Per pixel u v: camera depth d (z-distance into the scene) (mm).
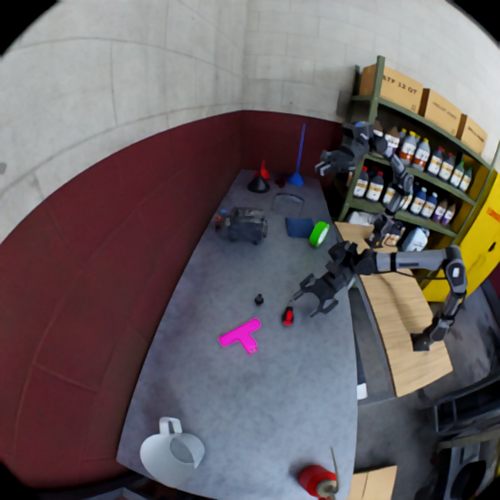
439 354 496
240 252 818
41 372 143
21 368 105
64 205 204
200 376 468
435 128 635
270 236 903
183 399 414
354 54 700
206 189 863
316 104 1063
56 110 119
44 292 179
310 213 1072
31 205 139
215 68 565
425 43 365
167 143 463
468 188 937
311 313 570
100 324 316
